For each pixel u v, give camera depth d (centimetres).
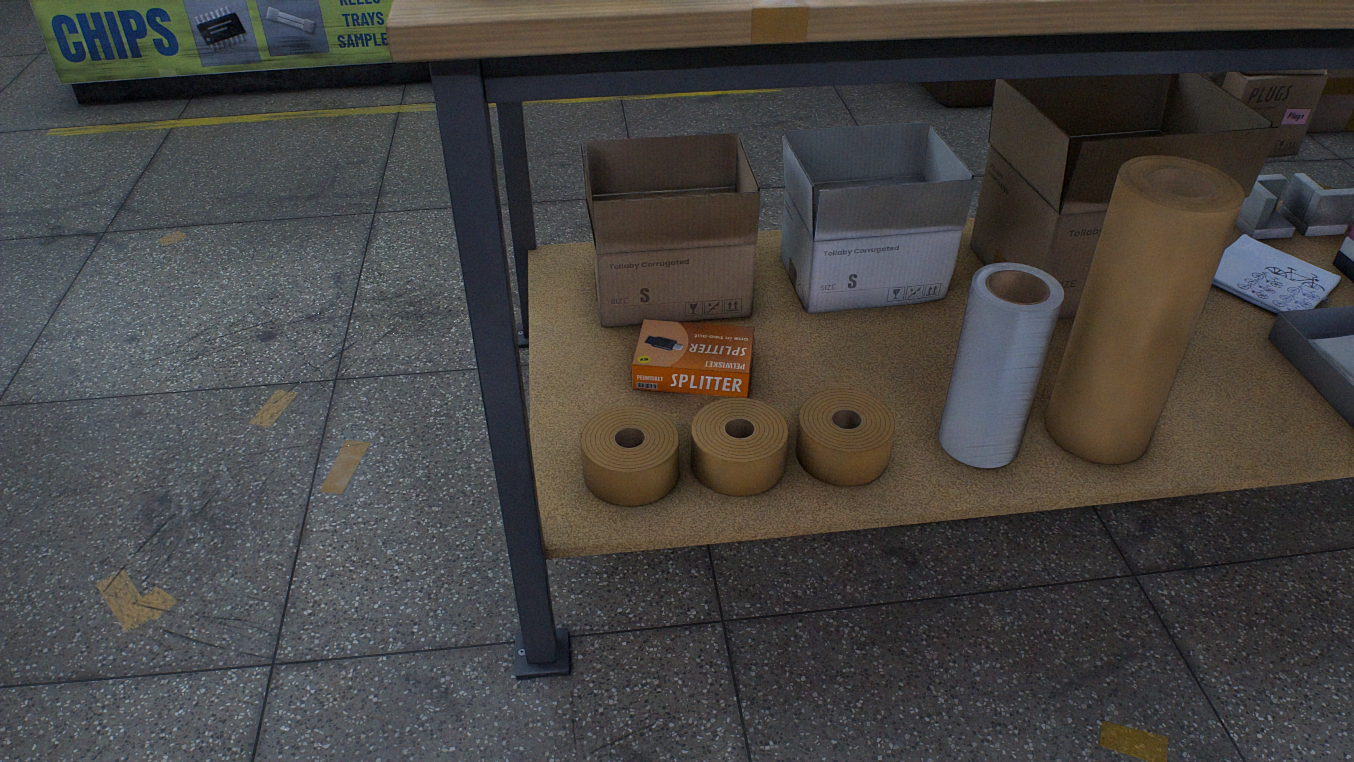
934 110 264.1
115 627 132.3
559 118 259.5
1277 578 139.0
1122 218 111.2
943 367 145.0
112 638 130.9
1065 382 127.7
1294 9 80.4
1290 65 87.4
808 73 82.5
